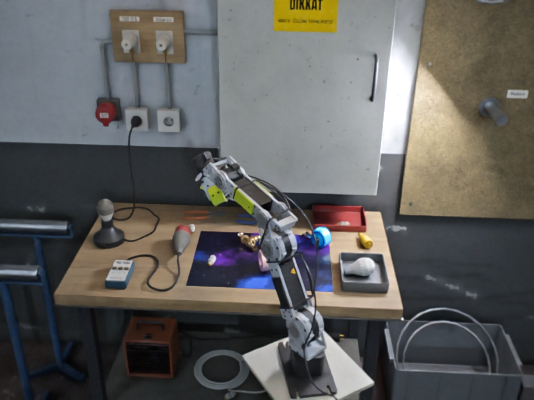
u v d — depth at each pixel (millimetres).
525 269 2499
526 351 2692
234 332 2745
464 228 2429
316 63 1969
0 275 2069
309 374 1560
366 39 1924
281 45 1949
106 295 1916
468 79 2134
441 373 2356
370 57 1949
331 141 2089
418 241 2469
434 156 2274
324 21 1906
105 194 2459
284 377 1675
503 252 2468
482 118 2196
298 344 1631
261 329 2727
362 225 2295
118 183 2432
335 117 2049
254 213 1616
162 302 1908
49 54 2206
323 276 2011
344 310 1879
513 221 2401
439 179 2316
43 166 2417
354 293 1933
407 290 2582
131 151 2364
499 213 2366
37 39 2184
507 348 2504
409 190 2345
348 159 2116
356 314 1884
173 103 2263
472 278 2535
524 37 2057
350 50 1943
